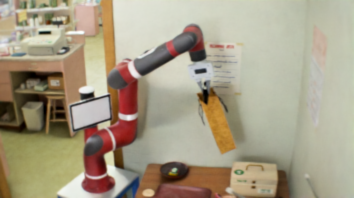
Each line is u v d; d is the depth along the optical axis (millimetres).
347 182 1124
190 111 2269
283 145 2267
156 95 2262
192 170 2330
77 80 4332
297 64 2069
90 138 2077
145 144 2397
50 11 7319
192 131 2317
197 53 1846
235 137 2291
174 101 2260
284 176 2234
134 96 2077
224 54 2108
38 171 3569
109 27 2133
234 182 2053
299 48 2034
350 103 1156
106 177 2230
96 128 2119
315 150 1641
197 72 1895
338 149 1267
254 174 2056
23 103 4397
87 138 2121
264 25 2017
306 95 1926
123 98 2072
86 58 7164
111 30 2139
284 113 2189
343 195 1151
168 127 2329
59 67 3924
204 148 2349
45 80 4308
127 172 2402
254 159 2330
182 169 2314
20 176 3473
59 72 4281
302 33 2000
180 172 2301
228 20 2036
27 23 7373
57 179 3453
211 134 2306
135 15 2098
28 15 7414
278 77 2114
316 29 1690
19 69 4004
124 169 2493
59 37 4089
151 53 1761
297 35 2008
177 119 2301
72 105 1990
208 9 2029
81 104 2024
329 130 1415
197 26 1817
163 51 1736
